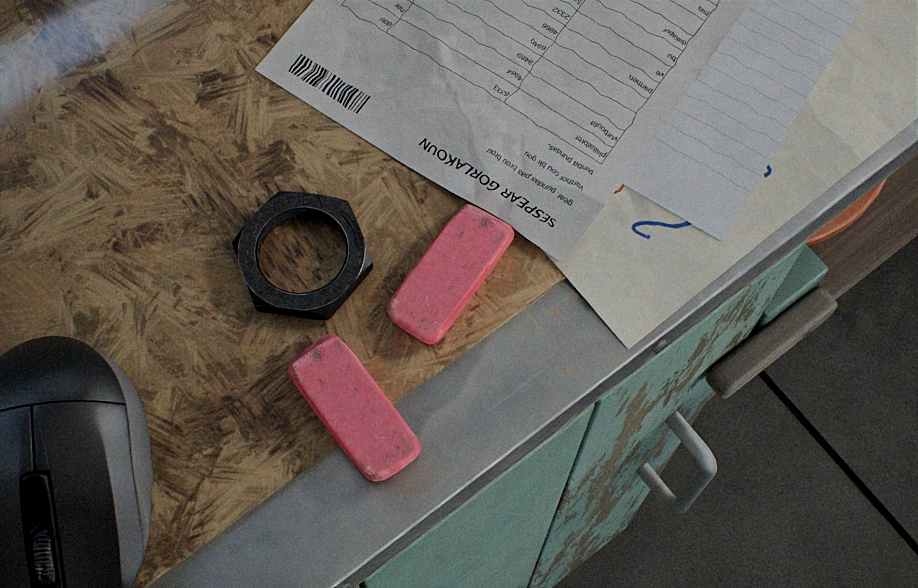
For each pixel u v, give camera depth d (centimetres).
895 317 137.6
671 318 49.8
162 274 50.0
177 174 51.6
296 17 54.2
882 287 138.8
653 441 81.5
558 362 49.1
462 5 54.3
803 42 53.8
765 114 52.5
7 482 43.8
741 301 61.4
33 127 52.3
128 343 49.0
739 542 128.9
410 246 50.5
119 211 51.0
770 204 51.4
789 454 132.2
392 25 54.0
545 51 53.4
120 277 50.0
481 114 52.3
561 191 51.2
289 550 46.5
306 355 47.8
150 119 52.4
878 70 53.5
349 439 46.6
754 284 60.0
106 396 45.6
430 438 48.0
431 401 48.5
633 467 85.4
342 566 46.3
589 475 74.4
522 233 50.3
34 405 44.6
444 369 49.0
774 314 71.5
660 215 51.0
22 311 49.5
